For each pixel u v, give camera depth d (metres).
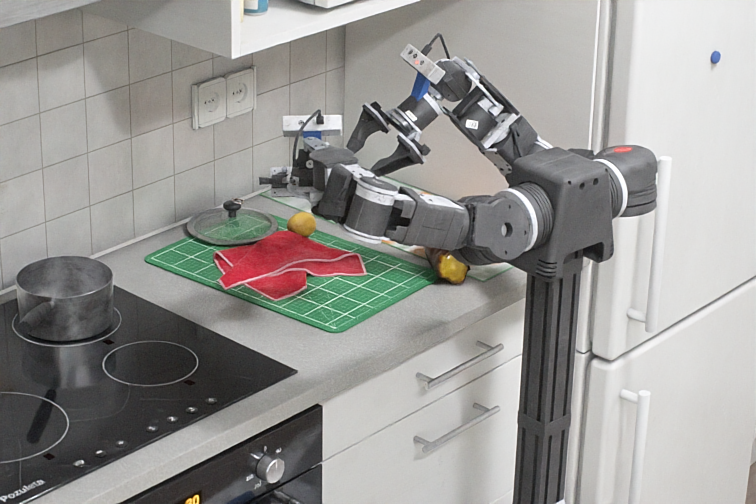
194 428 2.748
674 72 3.290
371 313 3.102
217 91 3.389
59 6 2.444
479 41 3.396
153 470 2.644
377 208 2.599
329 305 3.126
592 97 3.259
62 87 3.116
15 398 2.804
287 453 2.866
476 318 3.148
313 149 2.759
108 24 3.153
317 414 2.894
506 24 3.340
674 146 3.365
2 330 3.009
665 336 3.555
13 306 3.090
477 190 3.510
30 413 2.764
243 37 2.849
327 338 3.023
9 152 3.070
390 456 3.147
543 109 3.341
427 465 3.240
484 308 3.157
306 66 3.566
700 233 3.536
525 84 3.352
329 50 3.602
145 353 2.949
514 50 3.346
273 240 3.298
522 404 2.995
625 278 3.370
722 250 3.625
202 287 3.187
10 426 2.727
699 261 3.566
